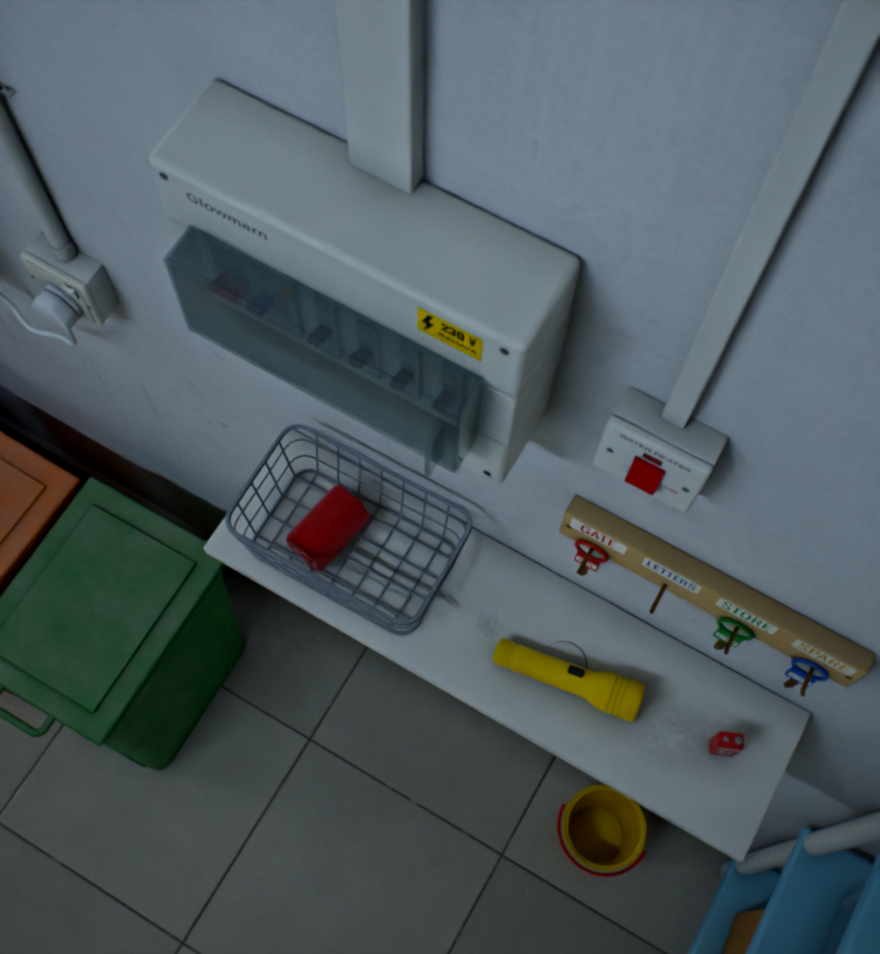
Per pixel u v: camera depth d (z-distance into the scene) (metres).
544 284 0.793
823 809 1.597
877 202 0.621
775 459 0.895
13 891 2.066
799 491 0.916
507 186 0.783
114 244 1.237
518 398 0.846
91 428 1.987
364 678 2.220
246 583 2.287
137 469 2.063
